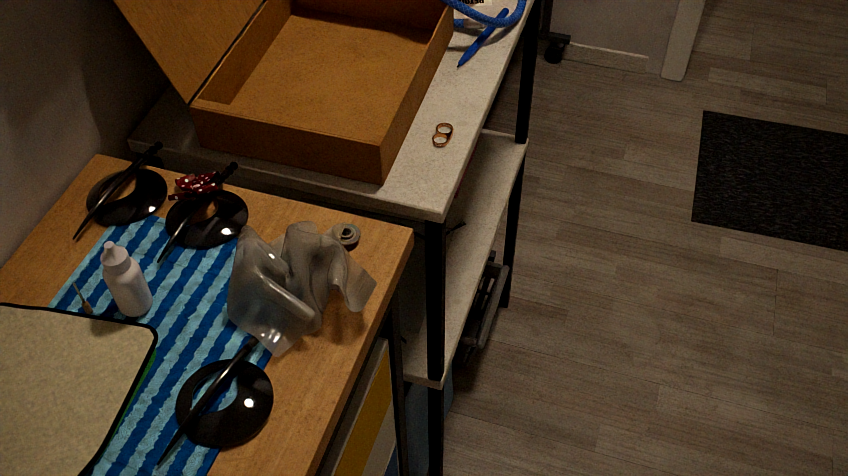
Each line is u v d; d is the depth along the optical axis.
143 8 0.875
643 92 2.343
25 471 0.684
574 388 1.740
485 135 1.508
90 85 0.914
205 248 0.845
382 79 1.046
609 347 1.804
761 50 2.458
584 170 2.149
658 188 2.105
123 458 0.699
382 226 0.866
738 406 1.708
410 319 1.251
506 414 1.703
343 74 1.053
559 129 2.250
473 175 1.443
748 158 2.163
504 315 1.861
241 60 1.021
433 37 1.005
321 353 0.767
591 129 2.248
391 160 0.941
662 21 2.265
